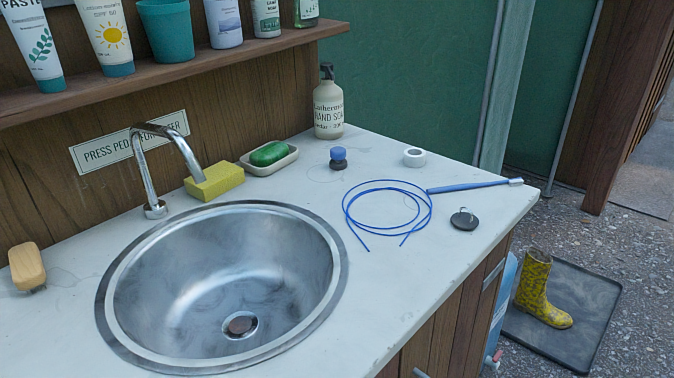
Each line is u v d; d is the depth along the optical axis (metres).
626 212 2.168
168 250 0.722
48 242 0.691
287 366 0.495
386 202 0.770
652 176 2.422
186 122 0.797
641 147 2.714
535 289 1.566
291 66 0.938
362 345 0.516
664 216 2.109
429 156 0.910
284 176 0.857
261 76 0.888
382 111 1.542
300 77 0.969
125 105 0.705
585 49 1.889
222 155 0.885
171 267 0.727
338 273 0.621
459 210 0.705
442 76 1.316
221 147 0.876
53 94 0.561
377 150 0.940
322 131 0.978
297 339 0.524
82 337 0.538
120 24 0.595
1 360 0.513
